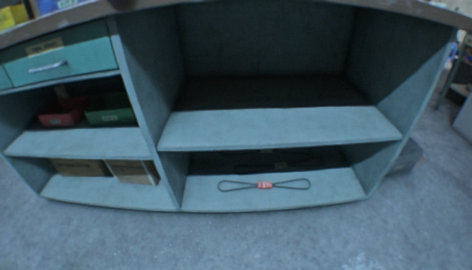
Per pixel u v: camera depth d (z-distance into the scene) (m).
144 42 0.522
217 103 0.811
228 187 0.915
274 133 0.640
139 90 0.501
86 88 1.043
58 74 0.433
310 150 1.088
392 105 0.646
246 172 0.986
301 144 0.605
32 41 0.370
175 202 0.788
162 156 0.657
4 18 0.436
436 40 0.412
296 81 0.965
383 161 0.704
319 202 0.816
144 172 0.858
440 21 0.320
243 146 0.606
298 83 0.945
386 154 0.687
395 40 0.587
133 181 0.921
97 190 0.894
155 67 0.611
